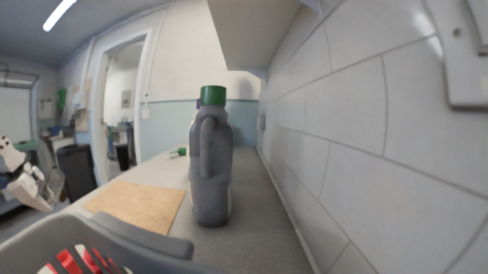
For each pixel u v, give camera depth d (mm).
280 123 468
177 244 74
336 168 164
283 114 435
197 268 56
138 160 1147
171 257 60
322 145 207
